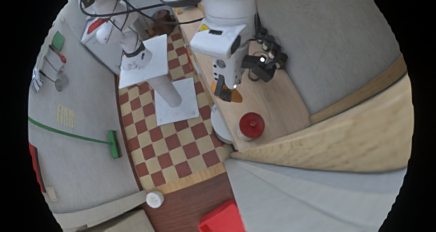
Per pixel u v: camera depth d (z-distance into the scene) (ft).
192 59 4.293
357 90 1.058
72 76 2.565
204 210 4.319
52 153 1.394
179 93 5.250
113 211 2.440
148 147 4.833
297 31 1.613
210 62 2.383
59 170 1.454
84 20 2.989
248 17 0.615
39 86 1.050
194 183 4.545
